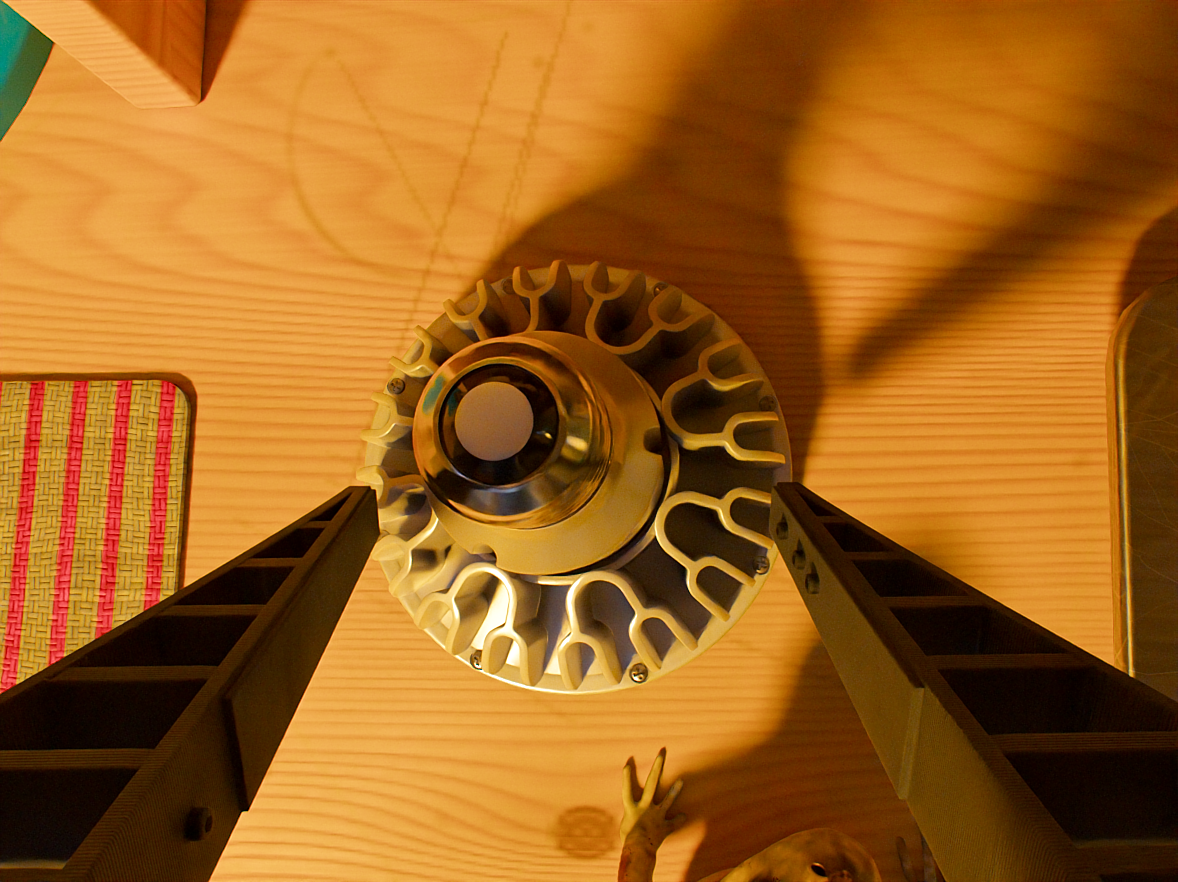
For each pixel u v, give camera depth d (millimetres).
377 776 183
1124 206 184
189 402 198
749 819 175
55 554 195
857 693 107
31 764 76
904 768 92
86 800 76
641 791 178
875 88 193
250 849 184
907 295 186
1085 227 184
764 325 188
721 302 190
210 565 193
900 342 185
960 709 84
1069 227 185
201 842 82
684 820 174
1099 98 188
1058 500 177
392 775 183
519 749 181
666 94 198
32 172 212
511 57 203
